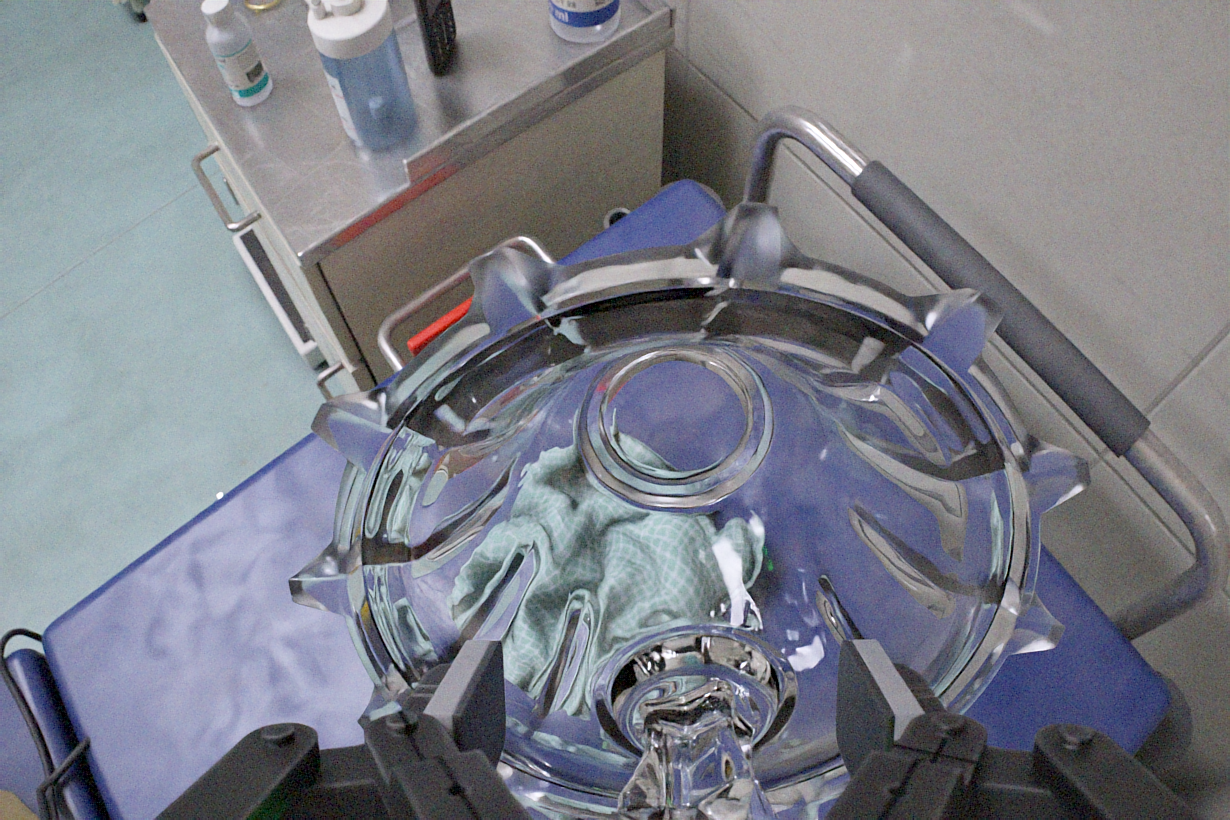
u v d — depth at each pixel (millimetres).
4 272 1764
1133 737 534
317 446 652
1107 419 517
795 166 898
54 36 2123
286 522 626
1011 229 683
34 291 1735
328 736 558
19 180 1887
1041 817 112
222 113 788
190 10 863
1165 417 638
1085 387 525
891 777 100
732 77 903
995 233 702
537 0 836
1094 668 555
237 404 1590
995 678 557
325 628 590
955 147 688
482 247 879
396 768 106
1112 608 820
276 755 118
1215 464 614
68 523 1494
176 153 1887
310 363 1581
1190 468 640
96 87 2012
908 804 94
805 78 803
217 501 638
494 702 162
